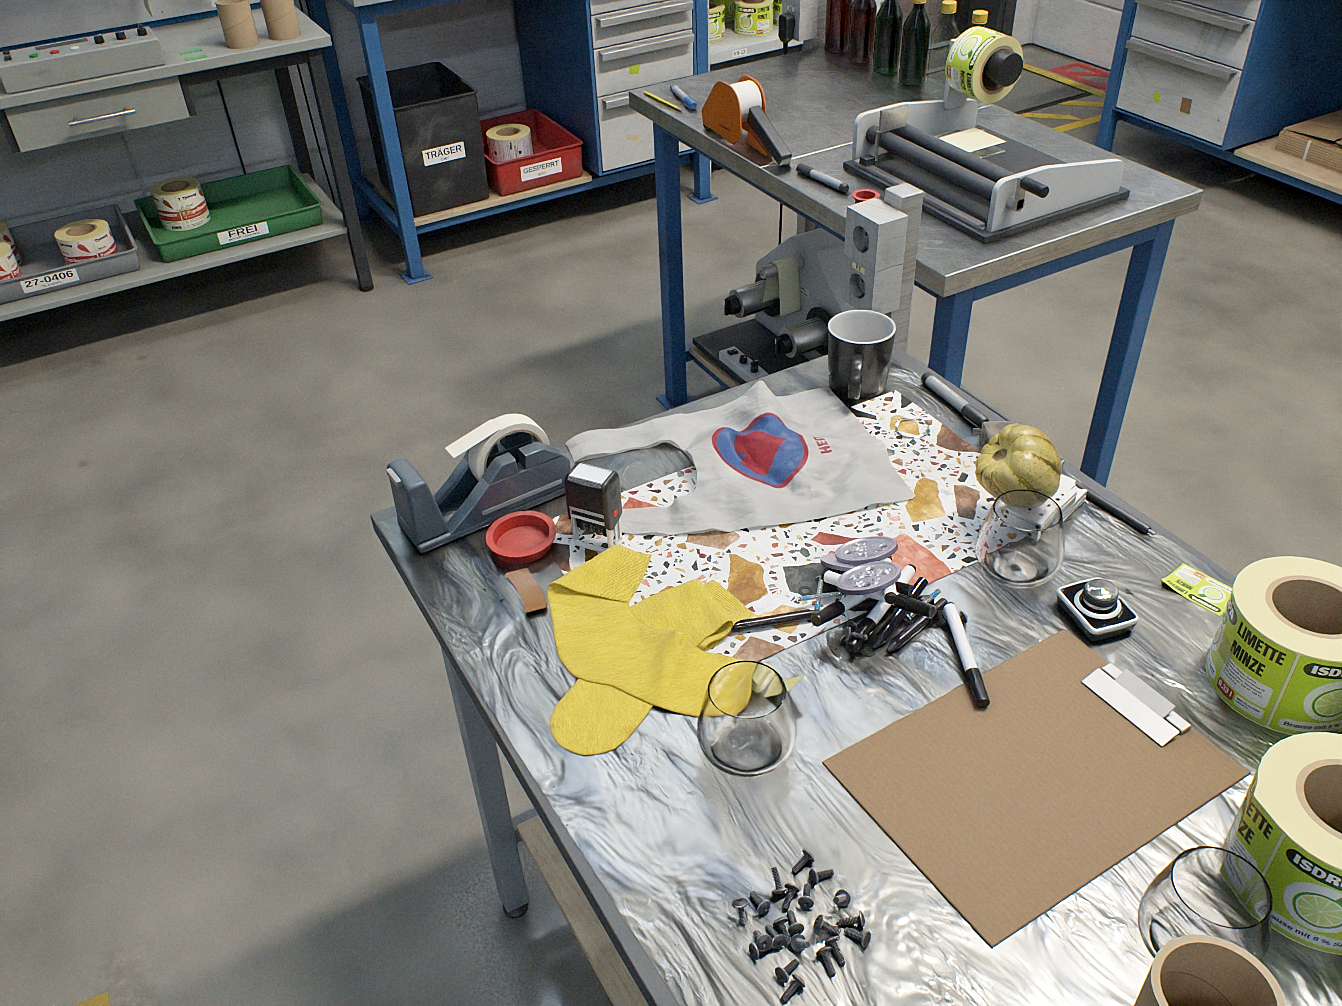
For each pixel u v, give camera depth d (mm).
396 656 2406
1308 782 944
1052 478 1264
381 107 3393
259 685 2357
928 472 1433
